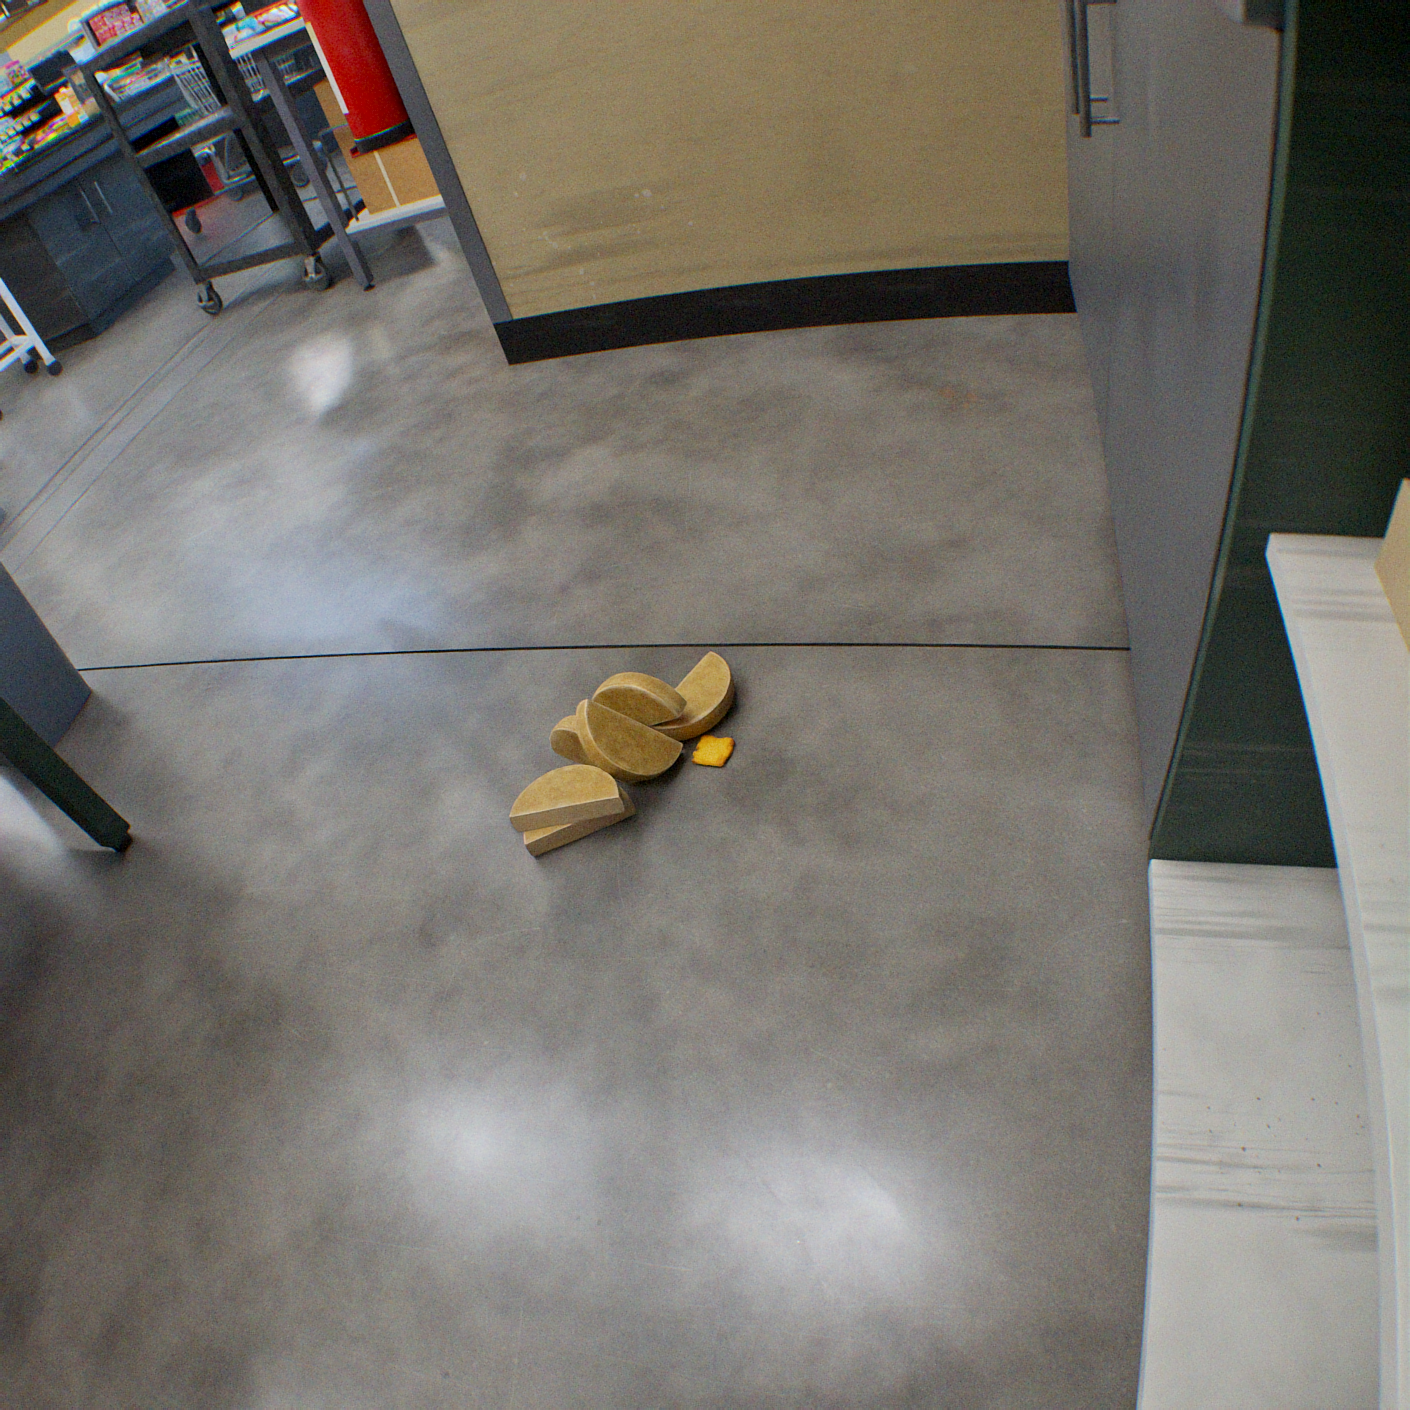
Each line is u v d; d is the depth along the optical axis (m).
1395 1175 0.295
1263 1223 0.595
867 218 1.573
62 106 3.467
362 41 1.464
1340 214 0.352
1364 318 0.388
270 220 3.174
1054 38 1.215
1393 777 0.394
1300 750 0.646
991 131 1.377
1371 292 0.376
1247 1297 0.568
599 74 1.452
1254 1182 0.615
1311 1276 0.561
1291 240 0.372
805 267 1.686
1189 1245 0.604
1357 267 0.369
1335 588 0.472
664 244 1.714
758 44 1.352
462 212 1.733
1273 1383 0.527
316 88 2.268
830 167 1.509
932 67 1.314
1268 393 0.442
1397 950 0.347
